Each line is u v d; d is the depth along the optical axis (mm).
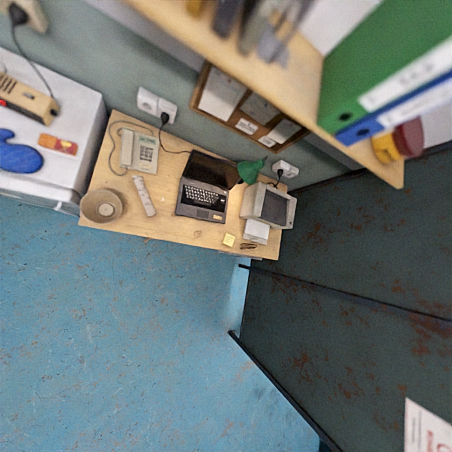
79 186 825
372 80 377
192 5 324
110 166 897
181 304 1755
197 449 1758
